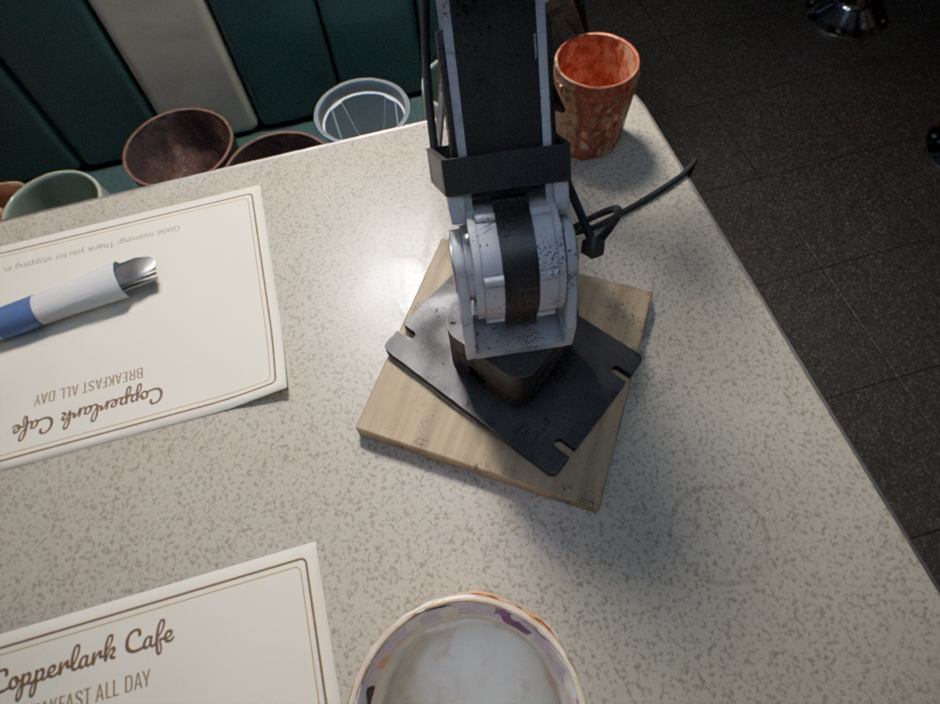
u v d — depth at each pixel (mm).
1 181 1012
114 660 423
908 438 1231
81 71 902
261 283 568
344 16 940
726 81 1743
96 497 479
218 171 639
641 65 1790
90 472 488
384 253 579
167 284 572
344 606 433
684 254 564
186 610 436
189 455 492
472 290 376
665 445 479
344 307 552
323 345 534
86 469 490
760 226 1496
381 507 465
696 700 397
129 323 553
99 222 612
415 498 467
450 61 324
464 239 369
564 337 420
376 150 643
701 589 429
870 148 1600
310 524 462
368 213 603
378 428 478
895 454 1216
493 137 345
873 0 1862
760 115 1673
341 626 427
